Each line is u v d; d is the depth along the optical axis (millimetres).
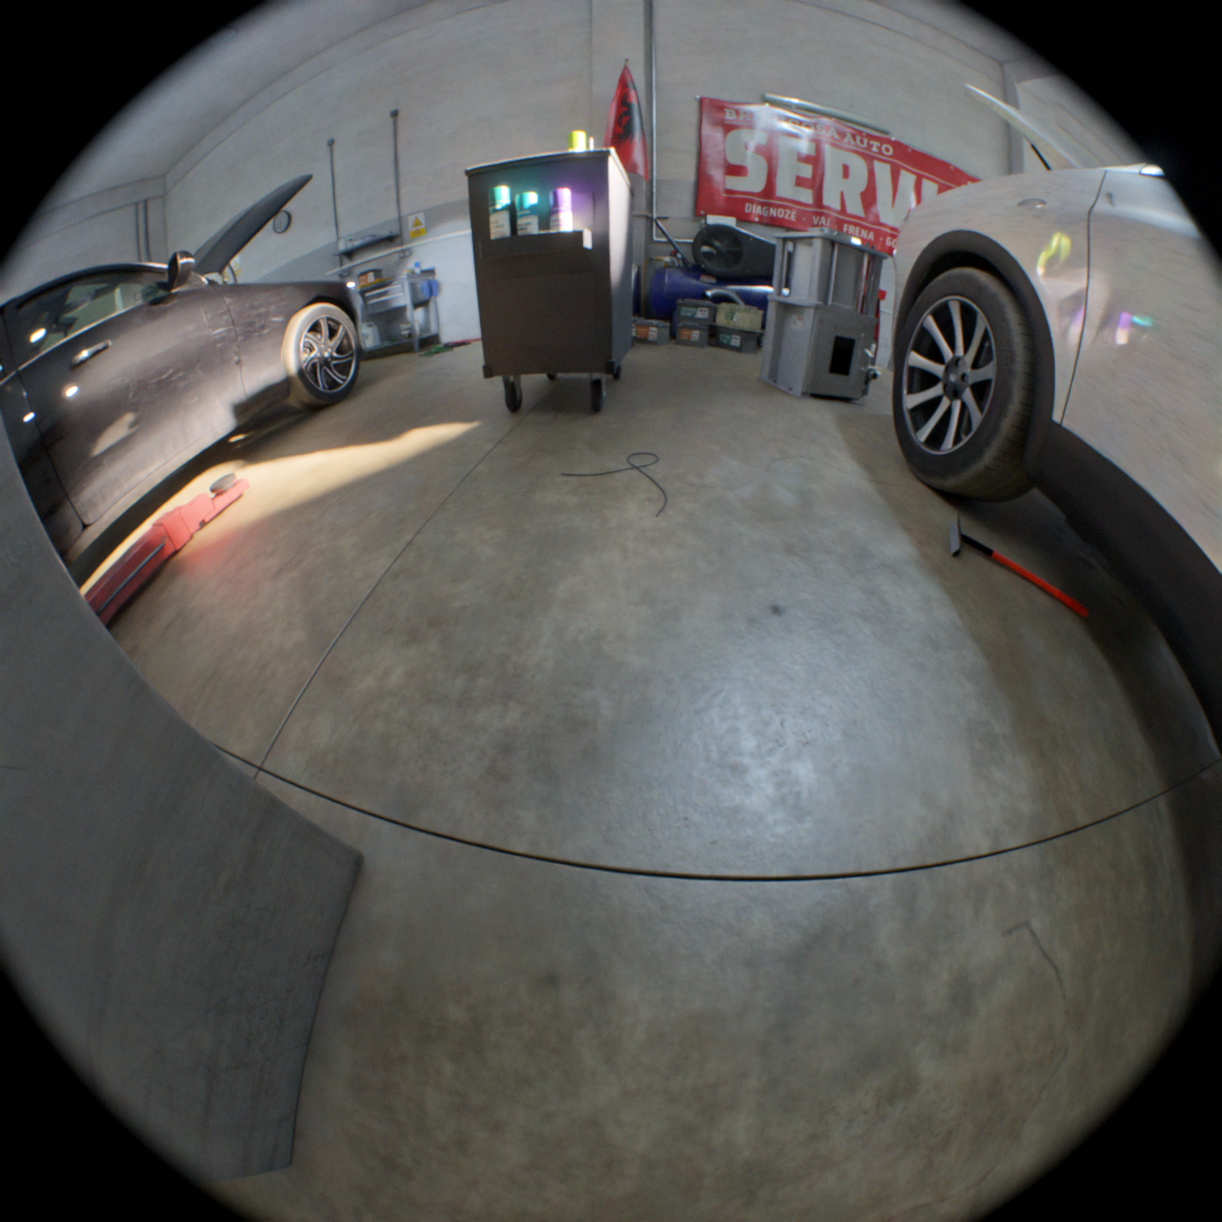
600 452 1153
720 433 1290
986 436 742
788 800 442
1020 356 552
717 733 513
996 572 772
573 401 1569
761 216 2553
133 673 140
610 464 1089
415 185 2468
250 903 208
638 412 1443
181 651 600
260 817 242
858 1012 251
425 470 1116
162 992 85
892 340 1227
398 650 616
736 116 1792
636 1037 264
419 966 303
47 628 76
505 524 874
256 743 475
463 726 521
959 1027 197
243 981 167
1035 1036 133
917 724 501
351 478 1128
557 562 772
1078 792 360
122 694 130
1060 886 271
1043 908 261
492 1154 153
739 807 440
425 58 1199
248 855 220
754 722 523
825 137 1739
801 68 1177
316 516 963
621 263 1182
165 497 1374
